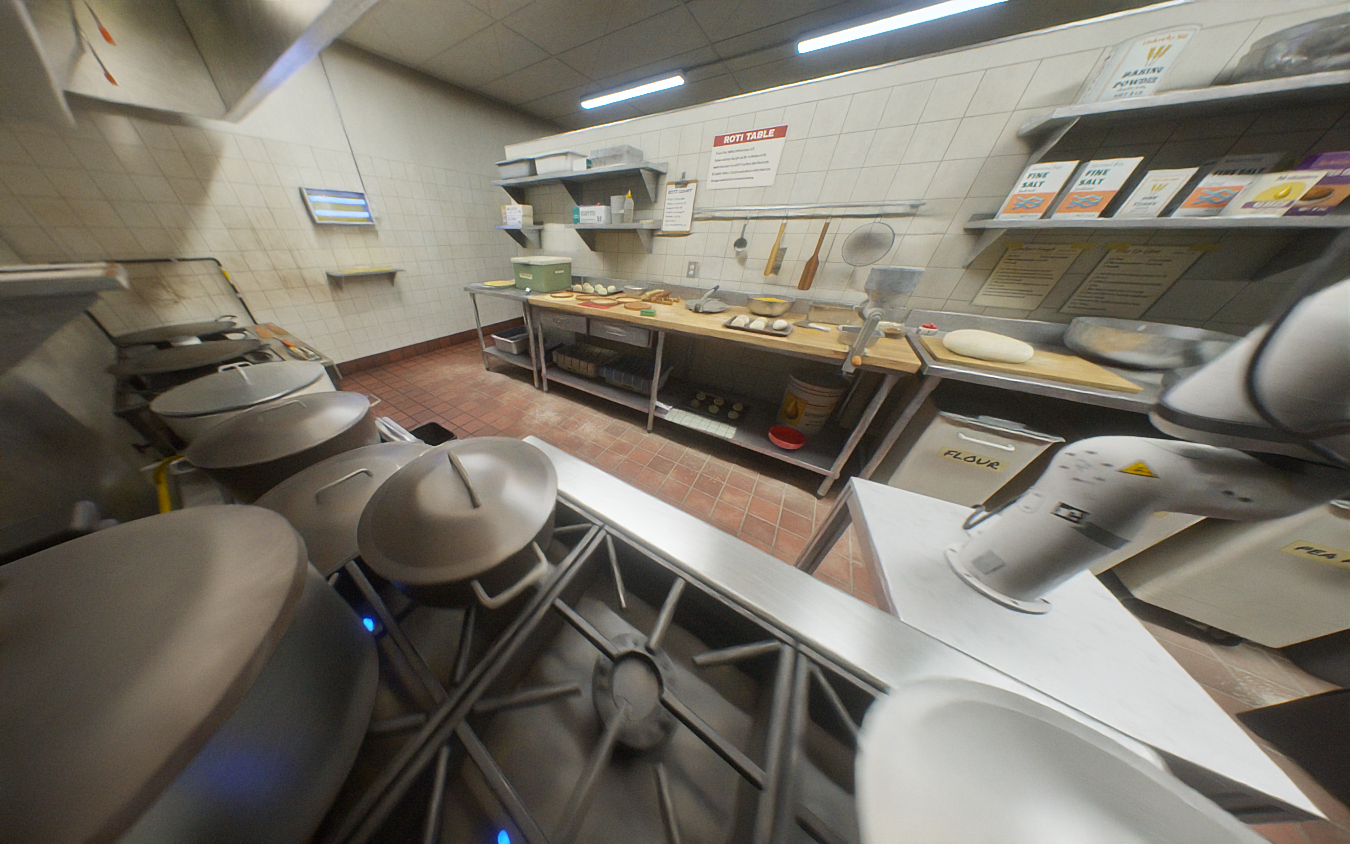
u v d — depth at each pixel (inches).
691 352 97.35
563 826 9.85
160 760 5.85
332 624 10.79
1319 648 40.83
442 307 147.87
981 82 49.50
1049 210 48.42
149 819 5.98
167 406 40.78
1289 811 12.81
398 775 10.87
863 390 76.85
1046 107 47.22
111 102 69.89
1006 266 55.70
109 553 8.80
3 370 28.65
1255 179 37.23
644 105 140.78
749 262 79.40
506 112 142.99
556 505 22.32
